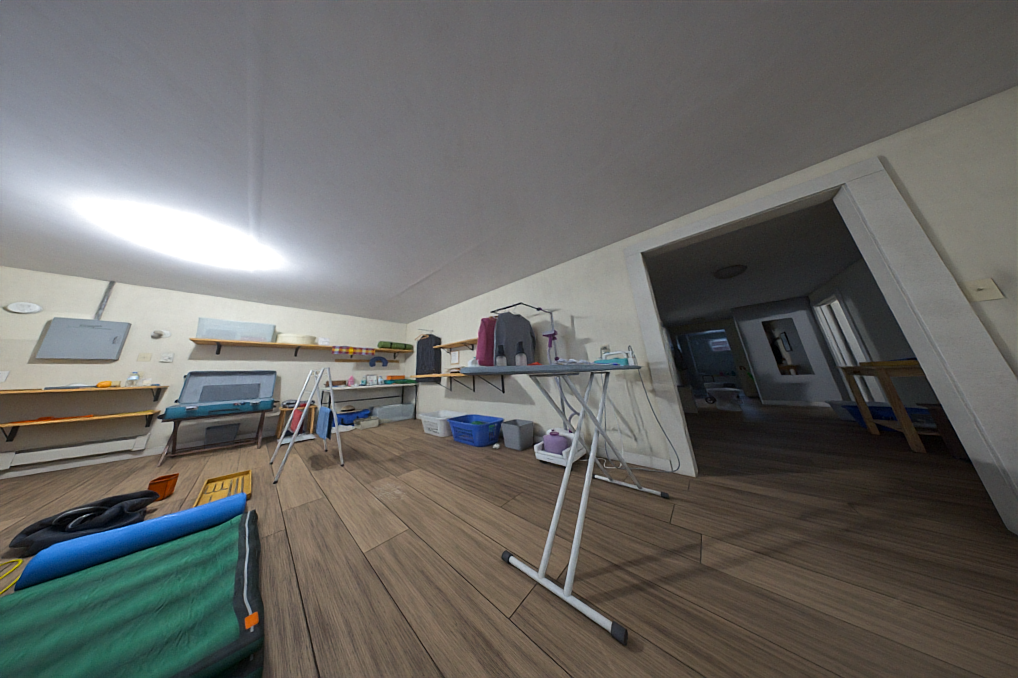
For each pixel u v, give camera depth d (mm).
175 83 787
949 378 893
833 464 1431
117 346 2122
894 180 1039
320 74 778
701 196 1401
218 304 2691
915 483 1177
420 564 785
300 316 3230
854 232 1144
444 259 2037
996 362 833
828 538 832
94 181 1145
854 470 1342
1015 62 816
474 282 2565
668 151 1102
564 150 1077
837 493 1114
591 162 1145
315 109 878
